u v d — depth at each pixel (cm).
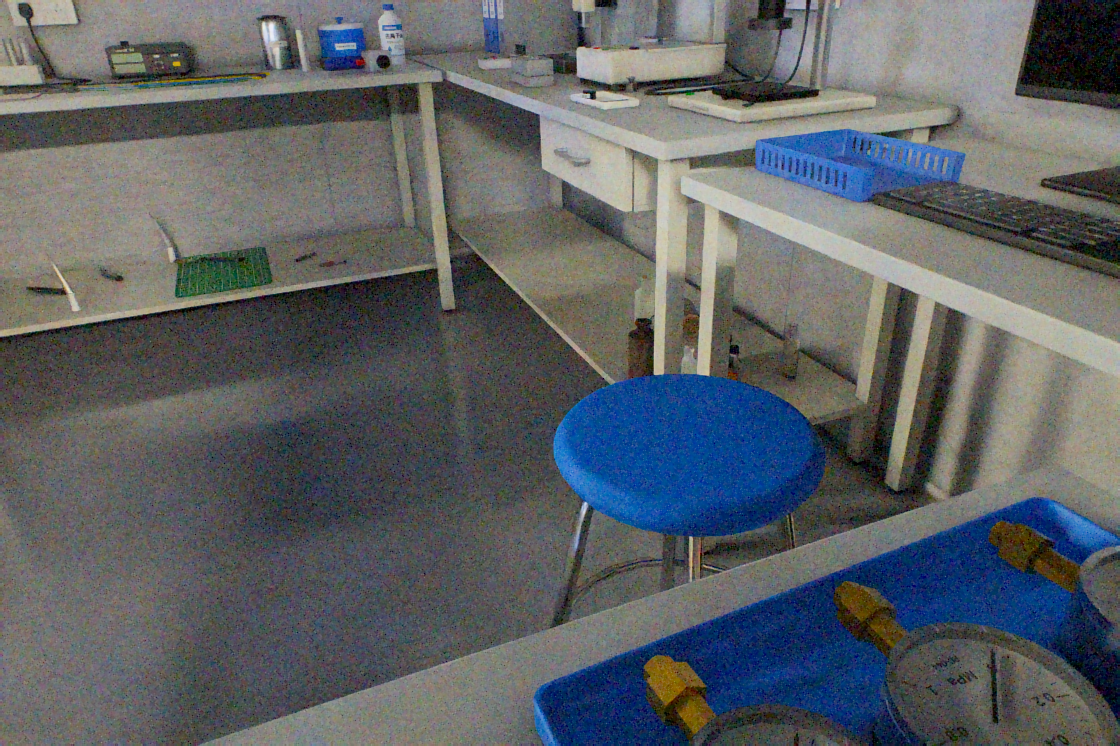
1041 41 113.6
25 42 236.5
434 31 291.8
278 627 141.6
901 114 139.3
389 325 265.6
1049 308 71.6
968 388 155.0
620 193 146.4
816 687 28.4
